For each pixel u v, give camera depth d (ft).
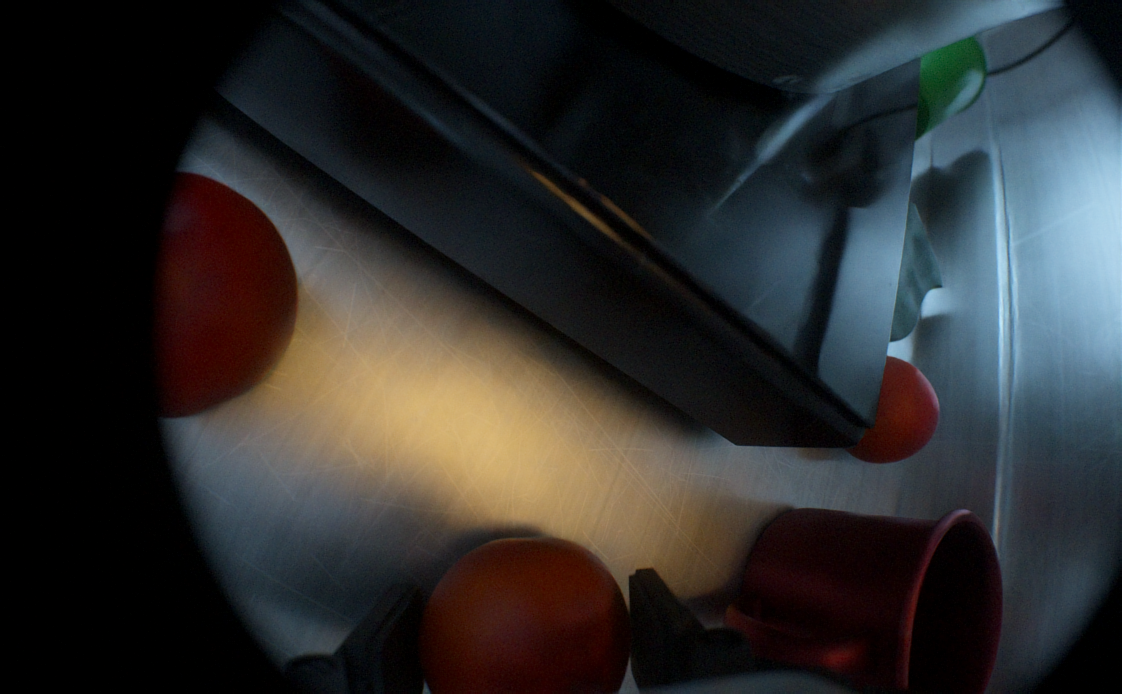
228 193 0.272
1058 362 0.795
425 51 0.255
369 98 0.271
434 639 0.318
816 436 0.468
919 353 1.027
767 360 0.398
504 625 0.312
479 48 0.277
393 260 0.445
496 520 0.456
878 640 0.428
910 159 0.636
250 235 0.274
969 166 1.192
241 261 0.262
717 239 0.368
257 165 0.382
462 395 0.461
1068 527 0.644
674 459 0.595
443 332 0.462
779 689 0.195
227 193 0.271
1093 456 0.666
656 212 0.336
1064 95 1.064
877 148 0.576
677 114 0.369
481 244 0.386
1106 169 0.876
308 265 0.398
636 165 0.334
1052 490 0.695
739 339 0.383
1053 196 0.971
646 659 0.346
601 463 0.535
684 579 0.569
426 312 0.455
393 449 0.414
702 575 0.586
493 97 0.277
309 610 0.344
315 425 0.380
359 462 0.395
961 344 0.950
